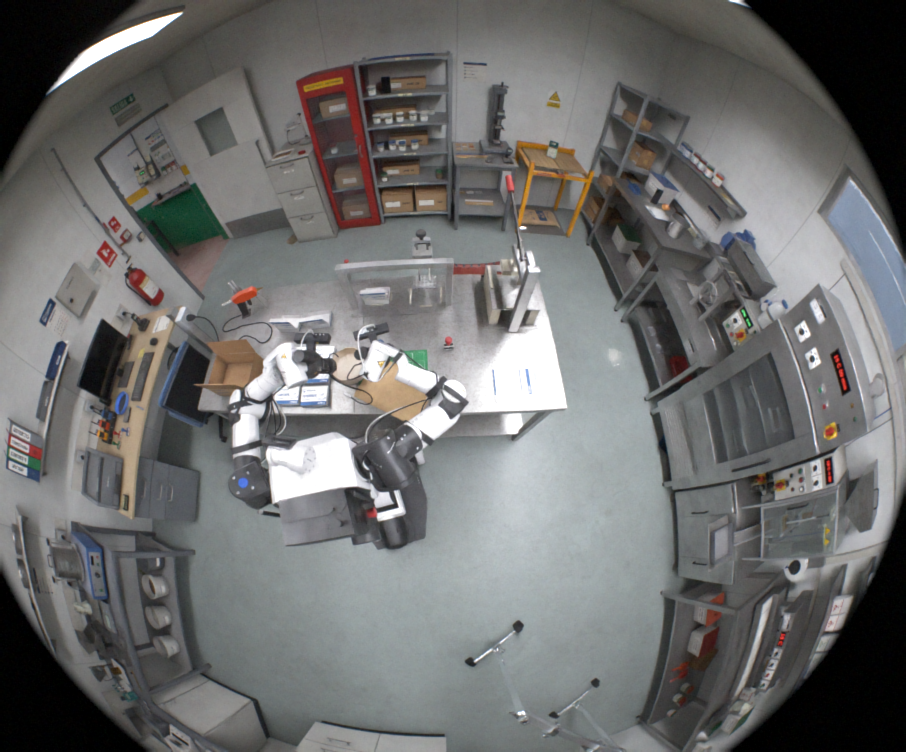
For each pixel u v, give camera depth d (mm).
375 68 1582
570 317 2376
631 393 2071
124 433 1203
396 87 1667
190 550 1485
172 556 1267
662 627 1220
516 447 1930
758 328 985
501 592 1516
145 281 1585
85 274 963
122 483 1058
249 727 629
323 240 2854
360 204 2715
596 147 2238
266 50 1135
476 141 2360
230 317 1407
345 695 1119
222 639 1211
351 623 1416
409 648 1344
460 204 2734
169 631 971
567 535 1657
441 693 1163
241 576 1498
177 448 1895
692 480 1390
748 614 546
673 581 1391
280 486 668
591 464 1855
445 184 2681
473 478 1850
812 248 586
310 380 1202
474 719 1026
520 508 1755
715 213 1414
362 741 764
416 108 2013
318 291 1451
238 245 2953
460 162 2131
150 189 2022
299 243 2860
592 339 2282
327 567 1588
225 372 1255
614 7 673
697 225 1670
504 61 1520
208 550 1554
